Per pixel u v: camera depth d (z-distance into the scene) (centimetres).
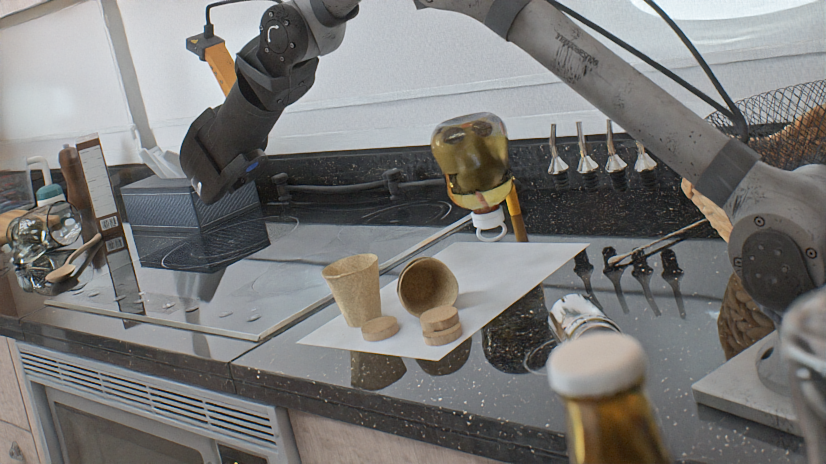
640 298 93.4
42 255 187.6
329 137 175.9
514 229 126.0
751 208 66.9
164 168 185.3
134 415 126.8
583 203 129.7
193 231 173.2
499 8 79.5
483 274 111.6
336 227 148.8
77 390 135.1
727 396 68.8
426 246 128.5
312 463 99.3
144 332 122.7
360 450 92.9
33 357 144.3
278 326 111.1
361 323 104.5
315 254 136.6
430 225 136.3
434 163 156.4
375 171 167.0
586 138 136.5
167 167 182.4
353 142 171.5
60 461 148.6
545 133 140.7
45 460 153.1
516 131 144.5
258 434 103.1
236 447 109.6
